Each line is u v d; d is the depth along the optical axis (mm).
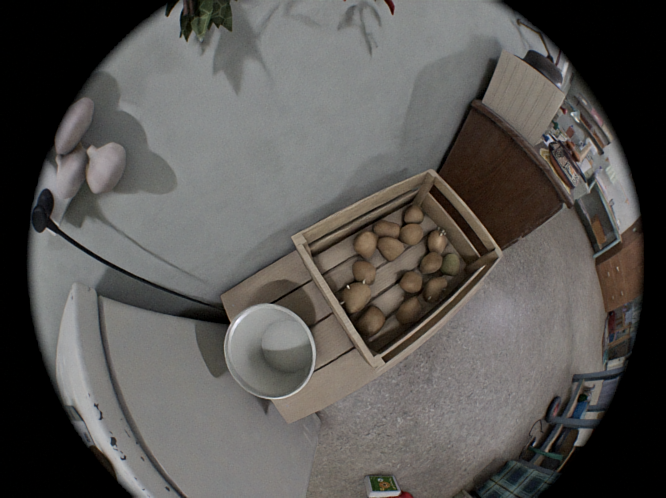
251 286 480
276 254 507
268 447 288
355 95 218
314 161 307
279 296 471
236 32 67
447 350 812
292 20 78
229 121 165
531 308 848
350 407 734
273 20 70
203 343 359
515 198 350
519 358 743
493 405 659
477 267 427
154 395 144
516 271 944
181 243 268
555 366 649
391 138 347
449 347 816
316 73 162
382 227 481
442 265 464
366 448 645
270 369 386
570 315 774
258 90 150
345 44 131
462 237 450
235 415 290
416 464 576
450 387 740
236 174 240
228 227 319
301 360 412
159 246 235
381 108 261
